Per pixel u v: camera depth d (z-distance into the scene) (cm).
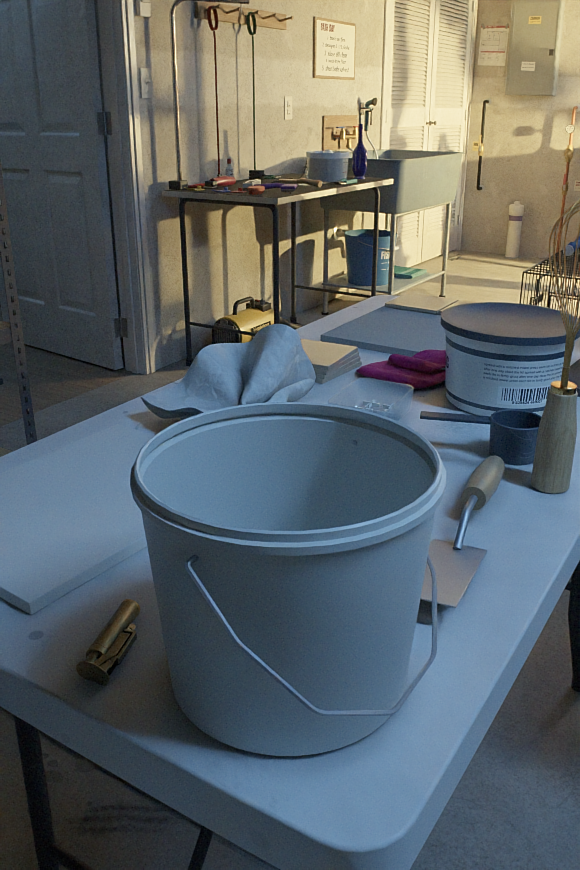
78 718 51.9
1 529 71.2
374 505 56.8
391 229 400.7
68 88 308.7
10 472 82.3
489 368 96.7
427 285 511.9
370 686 47.0
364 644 44.9
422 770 46.9
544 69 548.7
